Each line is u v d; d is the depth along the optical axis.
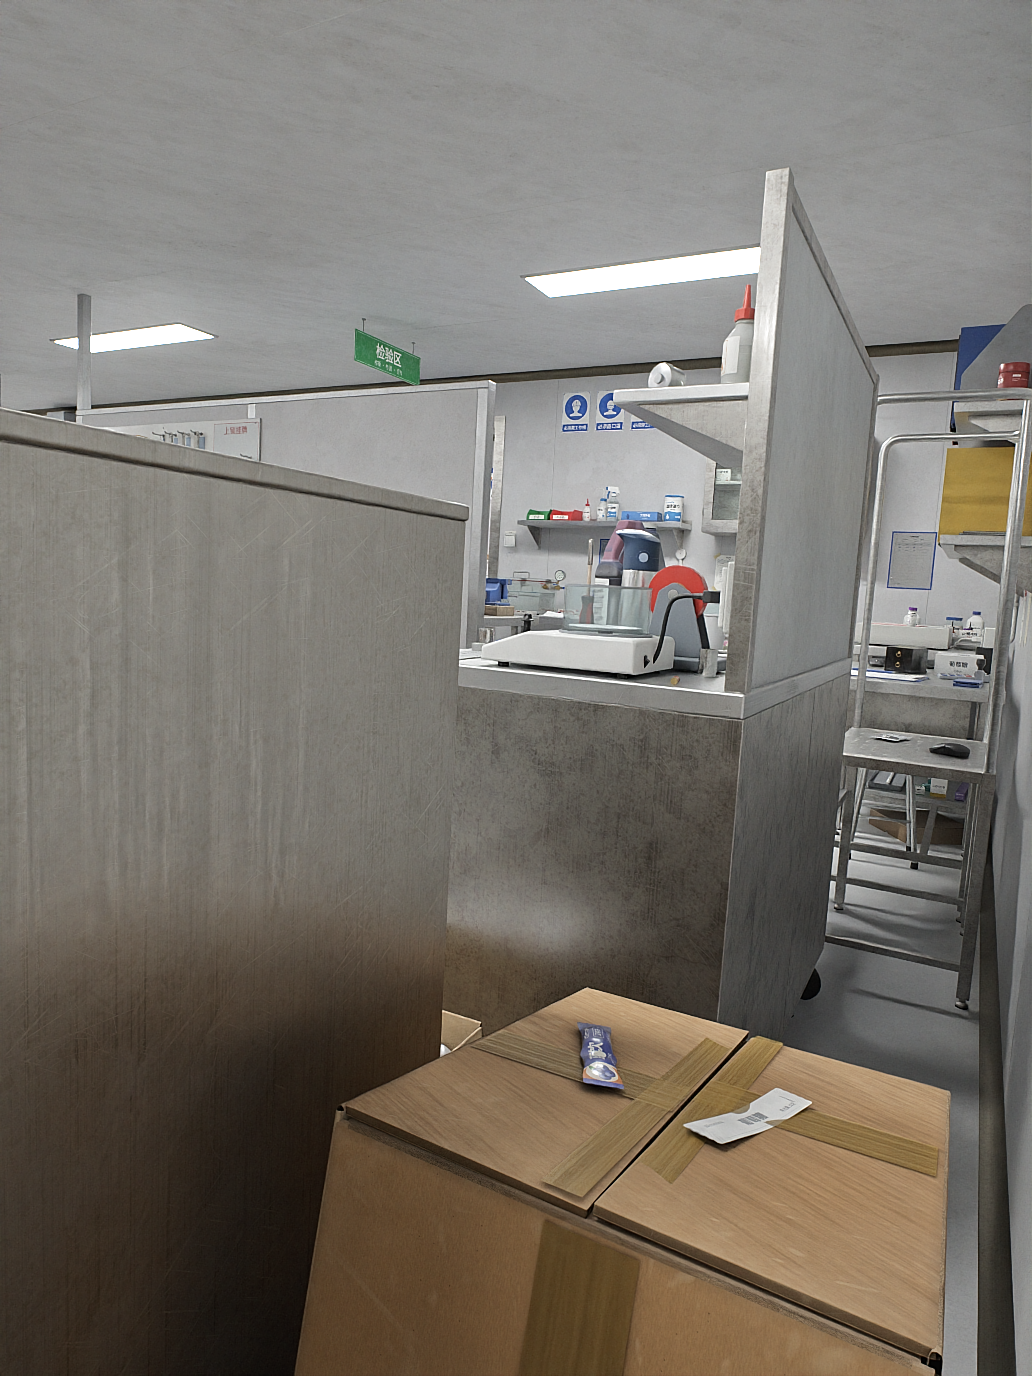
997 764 3.941
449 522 0.602
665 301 4.181
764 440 1.105
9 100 2.671
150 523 0.388
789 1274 0.369
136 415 4.417
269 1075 0.495
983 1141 1.613
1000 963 2.236
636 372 5.382
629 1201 0.409
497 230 3.456
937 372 4.601
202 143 2.879
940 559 4.659
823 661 1.744
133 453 0.374
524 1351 0.403
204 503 0.413
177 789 0.416
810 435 1.391
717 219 3.243
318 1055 0.533
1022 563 2.632
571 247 3.586
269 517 0.451
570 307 4.348
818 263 1.303
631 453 5.436
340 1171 0.461
